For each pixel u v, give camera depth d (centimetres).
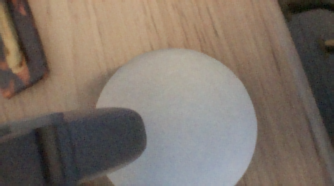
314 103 30.4
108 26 33.0
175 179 25.5
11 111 34.7
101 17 33.1
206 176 25.7
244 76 30.3
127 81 26.3
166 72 25.9
